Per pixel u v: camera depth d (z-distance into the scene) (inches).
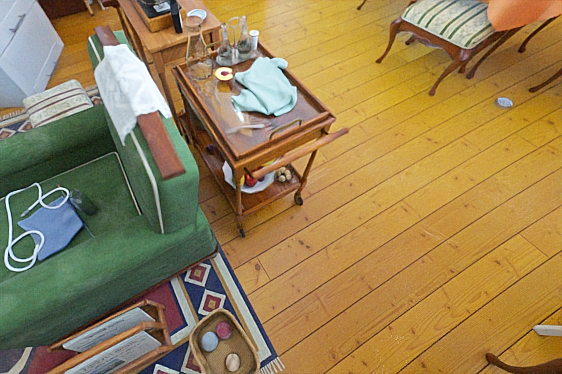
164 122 30.89
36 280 33.32
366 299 53.52
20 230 43.80
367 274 55.89
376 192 65.41
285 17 104.41
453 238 59.36
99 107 48.22
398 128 75.31
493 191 64.92
